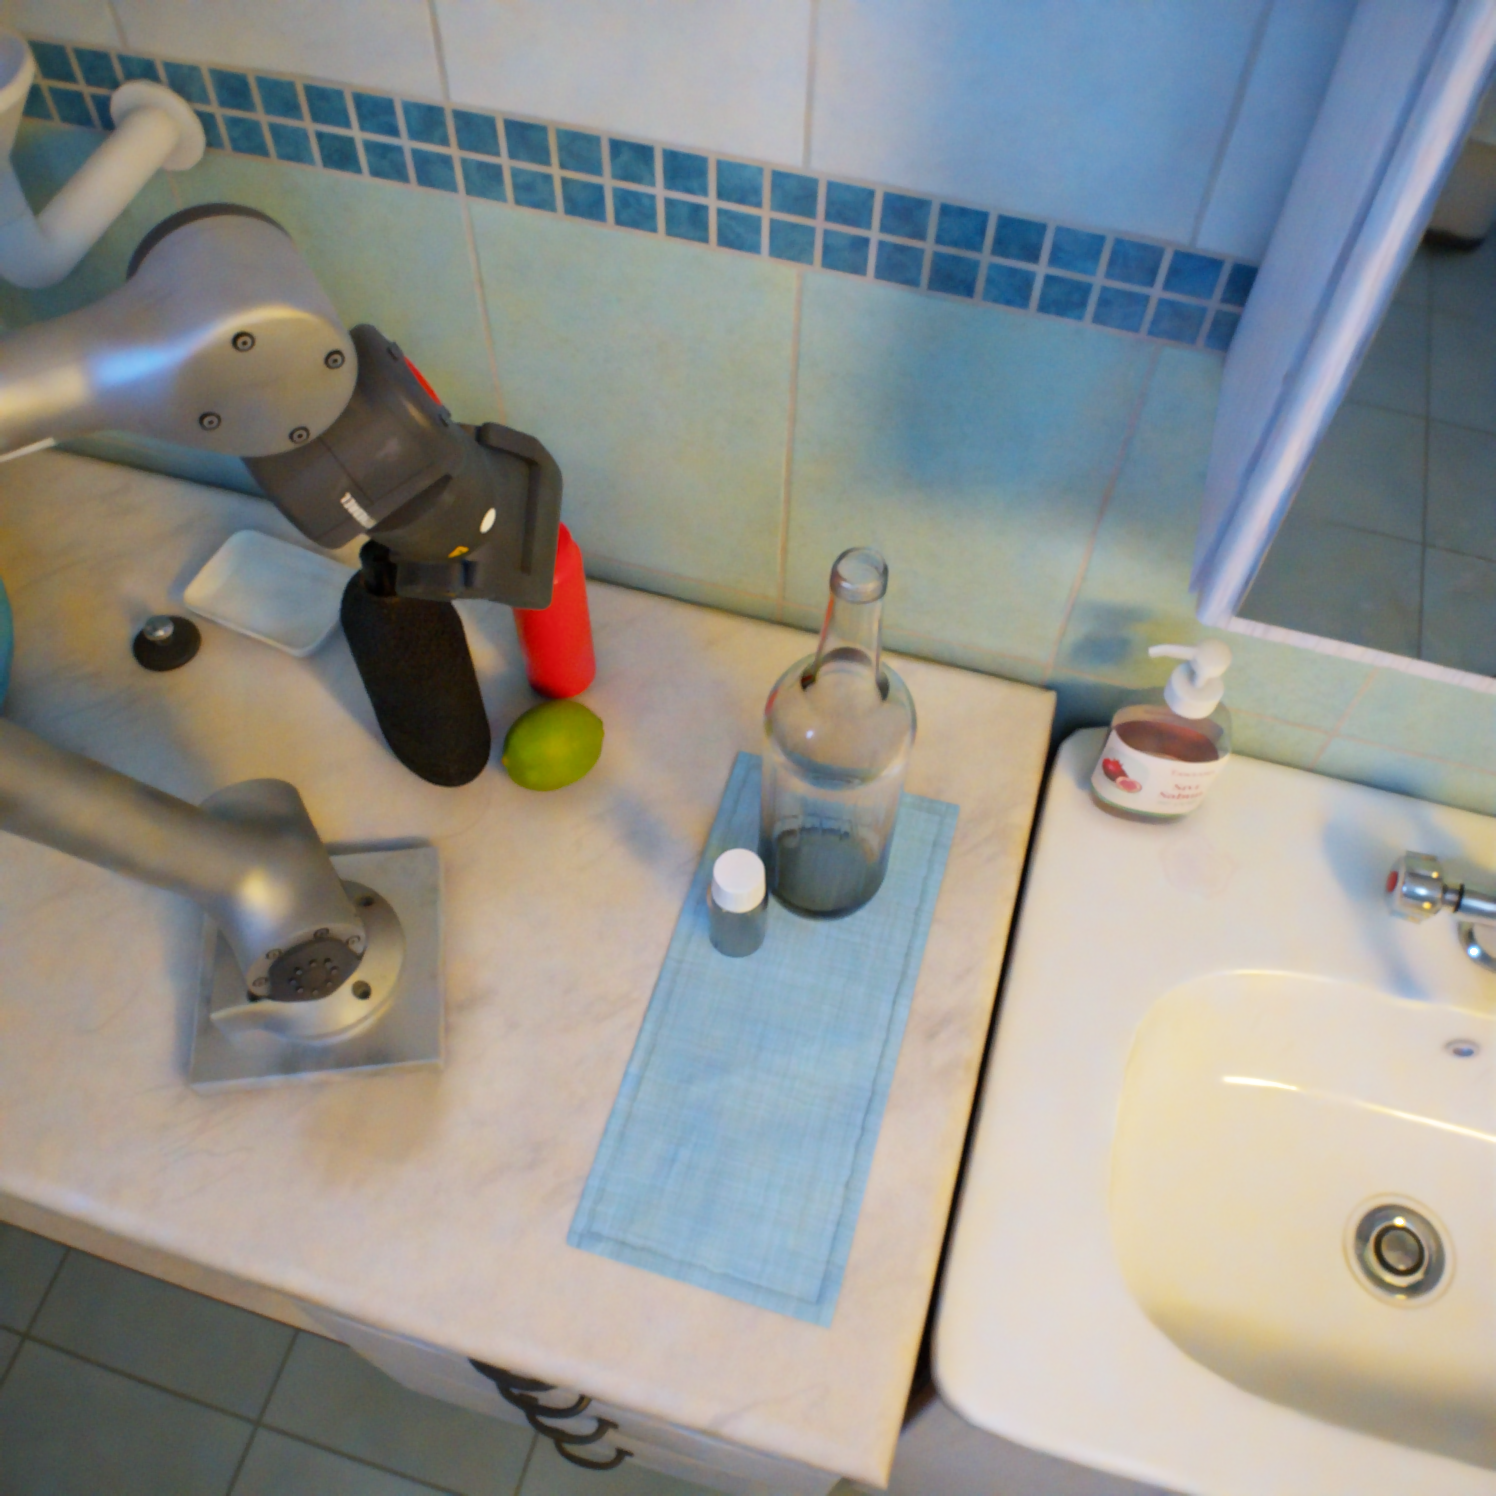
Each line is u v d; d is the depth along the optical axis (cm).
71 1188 81.1
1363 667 91.4
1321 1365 92.0
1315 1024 97.7
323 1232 80.2
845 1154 83.0
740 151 72.9
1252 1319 93.7
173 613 103.6
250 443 50.0
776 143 71.9
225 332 46.1
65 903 90.9
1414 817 99.6
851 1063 86.0
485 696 100.2
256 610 103.4
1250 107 63.1
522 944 89.9
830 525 94.8
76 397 46.7
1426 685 91.1
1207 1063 101.6
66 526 107.9
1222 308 72.4
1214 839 98.4
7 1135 82.7
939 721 99.7
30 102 83.4
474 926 90.6
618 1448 132.4
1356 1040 98.0
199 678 100.5
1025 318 76.5
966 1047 87.0
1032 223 71.5
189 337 46.0
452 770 92.7
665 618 104.2
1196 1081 101.6
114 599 104.2
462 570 69.2
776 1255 79.8
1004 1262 82.9
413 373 55.2
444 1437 153.9
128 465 113.0
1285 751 101.0
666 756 97.7
